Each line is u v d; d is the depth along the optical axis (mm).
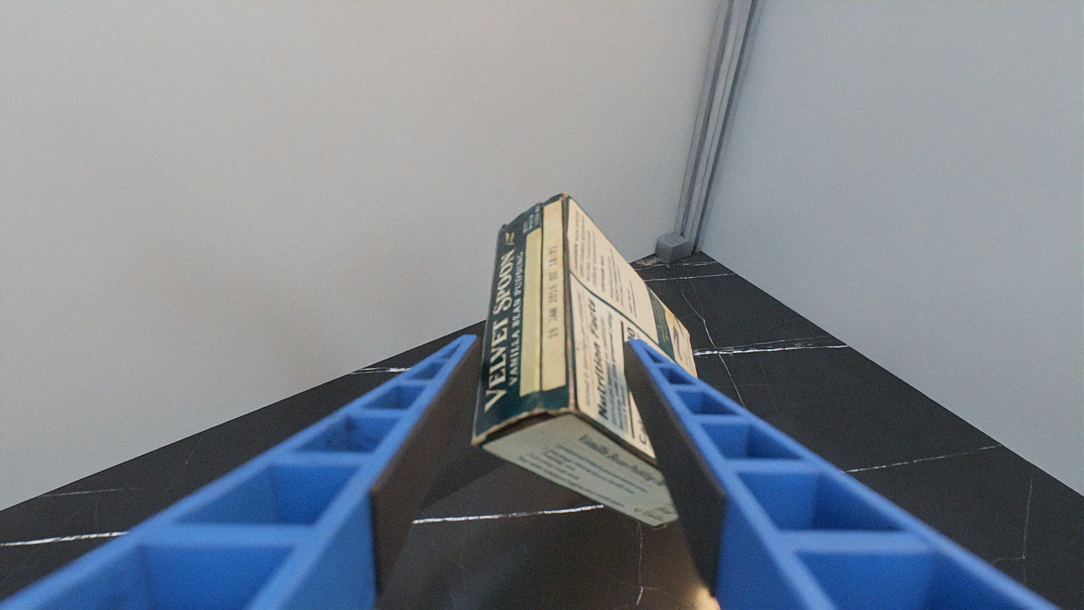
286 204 439
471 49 453
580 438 119
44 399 417
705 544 62
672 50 591
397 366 603
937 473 499
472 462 499
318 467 61
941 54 453
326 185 449
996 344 499
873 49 500
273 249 455
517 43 475
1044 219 432
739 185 709
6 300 364
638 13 534
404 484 67
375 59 413
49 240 358
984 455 517
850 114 542
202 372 484
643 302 180
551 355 119
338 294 521
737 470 63
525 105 519
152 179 373
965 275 501
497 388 124
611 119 598
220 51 352
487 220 579
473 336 132
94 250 377
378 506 57
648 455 133
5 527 438
